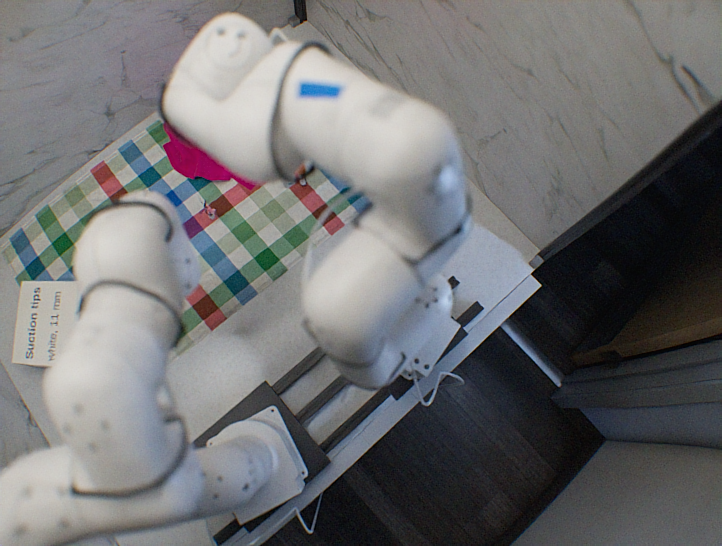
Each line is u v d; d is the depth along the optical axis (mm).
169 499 314
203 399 810
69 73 720
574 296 1709
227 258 879
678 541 836
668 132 502
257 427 706
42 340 740
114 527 310
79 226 884
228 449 530
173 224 476
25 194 847
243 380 821
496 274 894
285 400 815
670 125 492
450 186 329
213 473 496
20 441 699
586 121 605
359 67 1001
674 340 1076
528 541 1306
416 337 553
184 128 400
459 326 761
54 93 727
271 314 855
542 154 724
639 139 549
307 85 344
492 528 1481
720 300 939
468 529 1478
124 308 347
